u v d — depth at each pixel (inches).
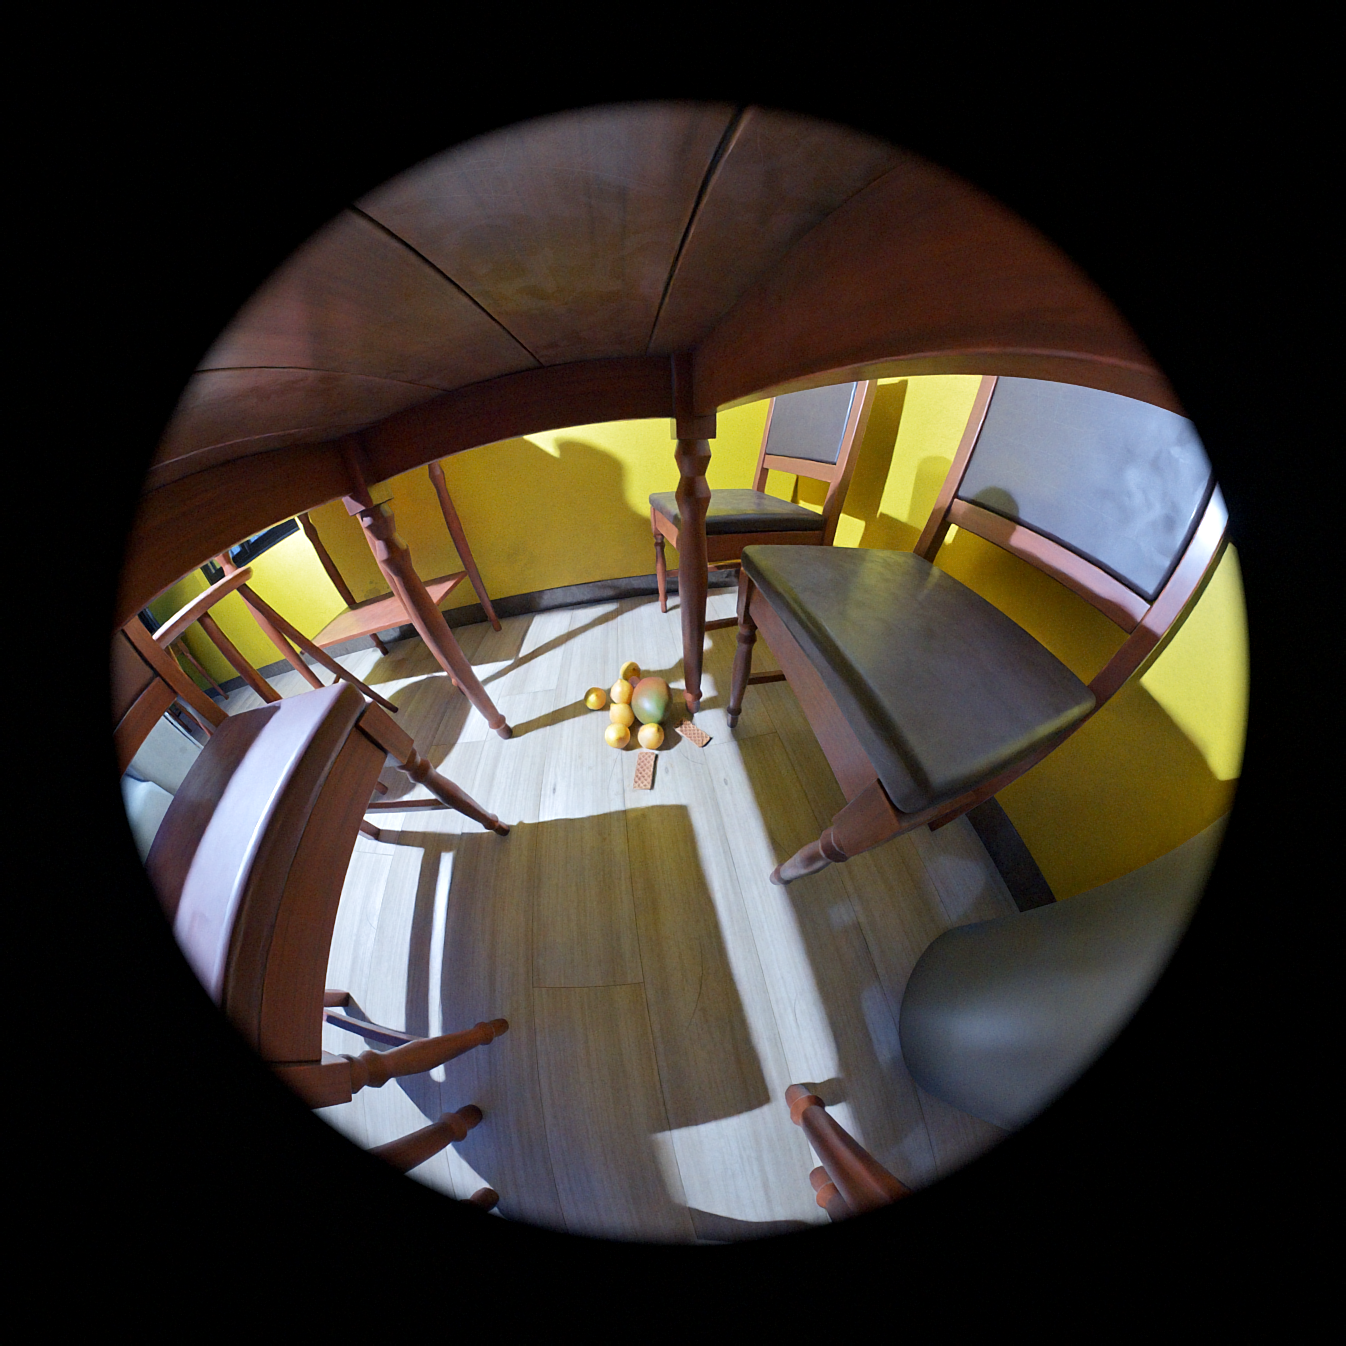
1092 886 6.42
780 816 21.38
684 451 13.46
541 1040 9.55
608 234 2.26
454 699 31.66
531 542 38.71
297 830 4.59
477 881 17.01
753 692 31.69
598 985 12.70
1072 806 9.43
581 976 13.04
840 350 3.01
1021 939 6.08
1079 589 7.11
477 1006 10.37
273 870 3.22
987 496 11.22
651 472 35.54
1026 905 10.91
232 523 3.39
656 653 37.17
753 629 19.58
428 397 8.51
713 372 8.22
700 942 14.92
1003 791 15.31
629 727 28.60
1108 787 7.11
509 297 3.66
